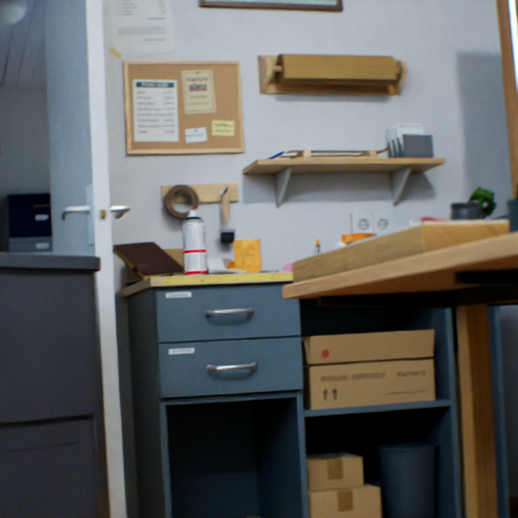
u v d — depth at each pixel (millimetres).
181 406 3702
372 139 3948
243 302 3240
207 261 3225
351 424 3833
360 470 3405
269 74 3765
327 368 3342
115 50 3751
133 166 3749
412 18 4008
